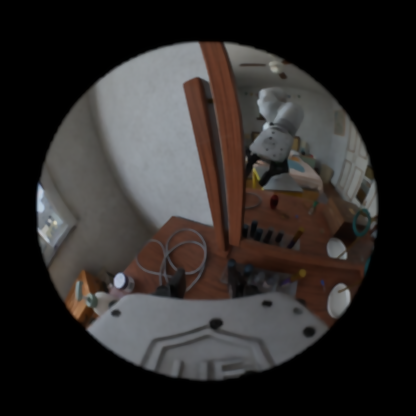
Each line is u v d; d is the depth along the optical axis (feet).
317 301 0.384
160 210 1.926
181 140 0.788
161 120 0.705
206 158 0.465
